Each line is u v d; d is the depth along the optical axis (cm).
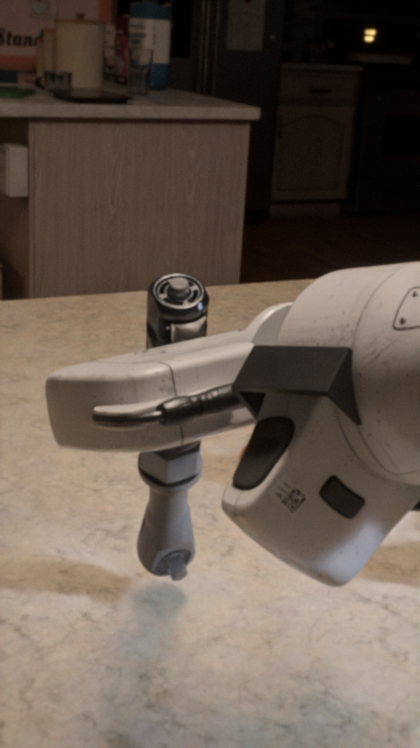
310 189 606.1
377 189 617.9
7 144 252.0
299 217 613.8
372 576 72.6
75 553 73.2
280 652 63.2
